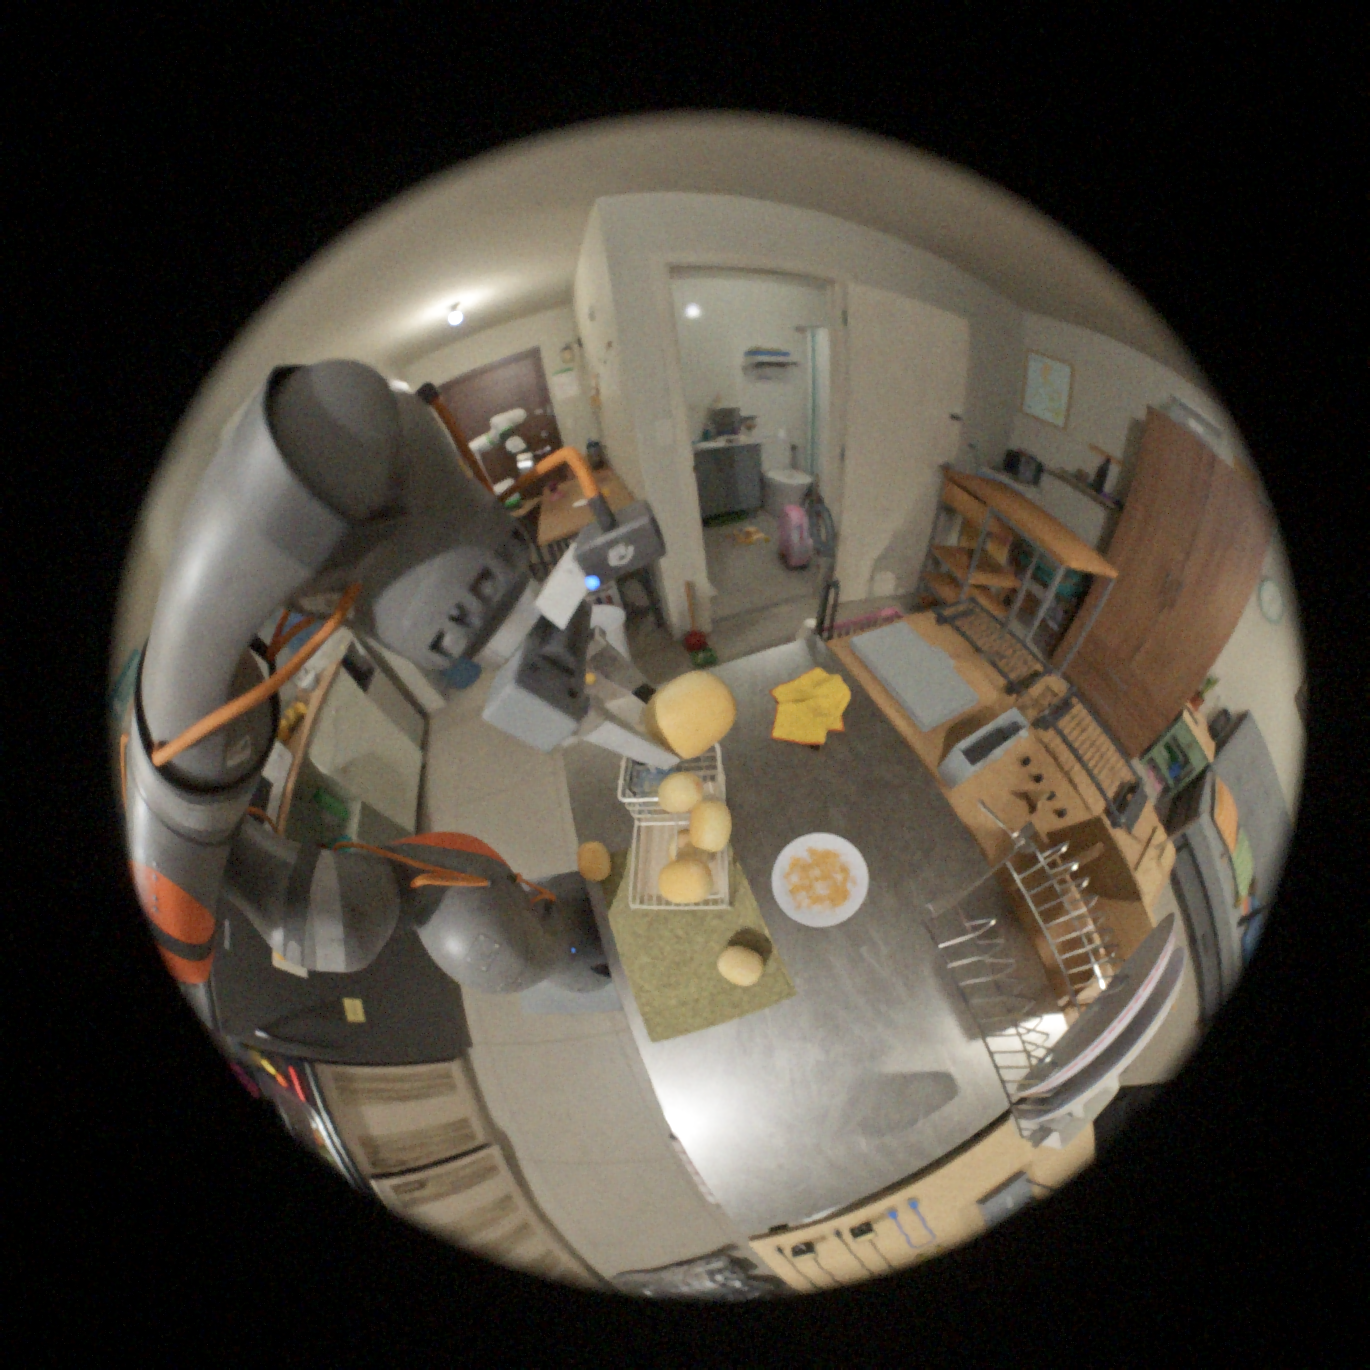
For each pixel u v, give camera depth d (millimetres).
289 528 53
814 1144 253
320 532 63
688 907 523
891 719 800
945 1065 302
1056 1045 149
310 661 1073
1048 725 679
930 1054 325
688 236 565
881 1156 203
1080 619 1440
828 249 643
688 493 1525
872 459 1544
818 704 779
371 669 1517
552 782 1647
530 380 2172
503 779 1675
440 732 1919
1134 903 217
